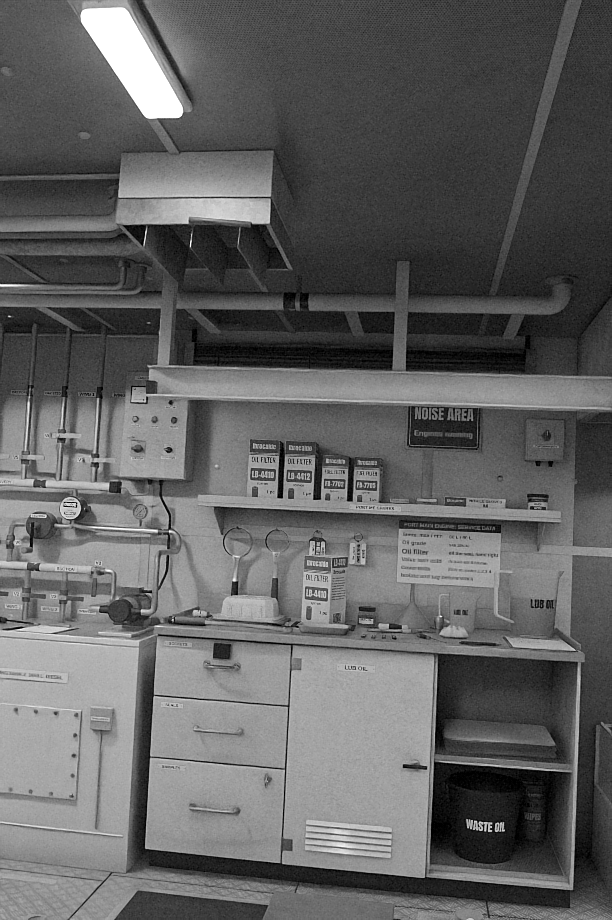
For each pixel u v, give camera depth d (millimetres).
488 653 2983
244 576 3745
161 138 1922
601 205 2197
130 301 3007
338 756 3044
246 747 3089
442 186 2134
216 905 2860
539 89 1642
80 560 3848
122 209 2010
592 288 2925
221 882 3054
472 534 3629
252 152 1980
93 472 3769
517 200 2175
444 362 3698
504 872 2989
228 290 3189
